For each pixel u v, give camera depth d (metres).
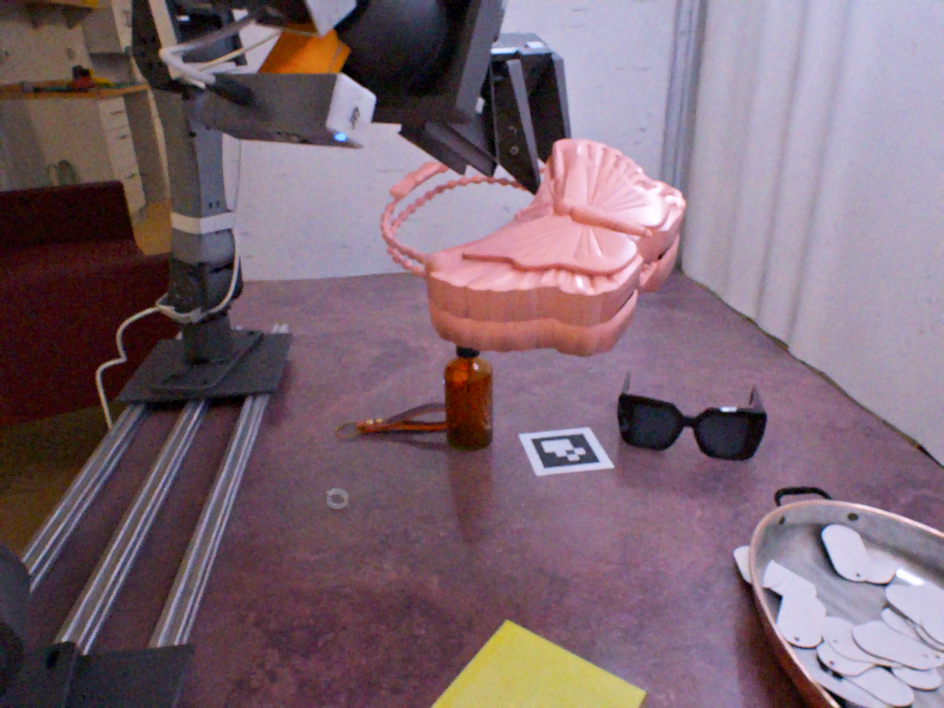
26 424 2.332
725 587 0.560
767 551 0.575
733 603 0.544
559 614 0.536
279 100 0.312
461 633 0.521
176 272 0.839
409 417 0.785
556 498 0.672
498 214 1.323
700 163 1.221
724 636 0.514
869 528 0.585
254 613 0.544
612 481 0.697
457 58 0.358
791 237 0.970
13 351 1.593
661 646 0.507
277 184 1.253
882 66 0.774
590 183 0.521
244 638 0.521
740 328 1.059
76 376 1.681
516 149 0.555
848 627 0.515
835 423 0.794
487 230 1.330
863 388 0.828
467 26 0.357
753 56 1.035
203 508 0.635
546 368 0.942
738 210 1.101
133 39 0.712
